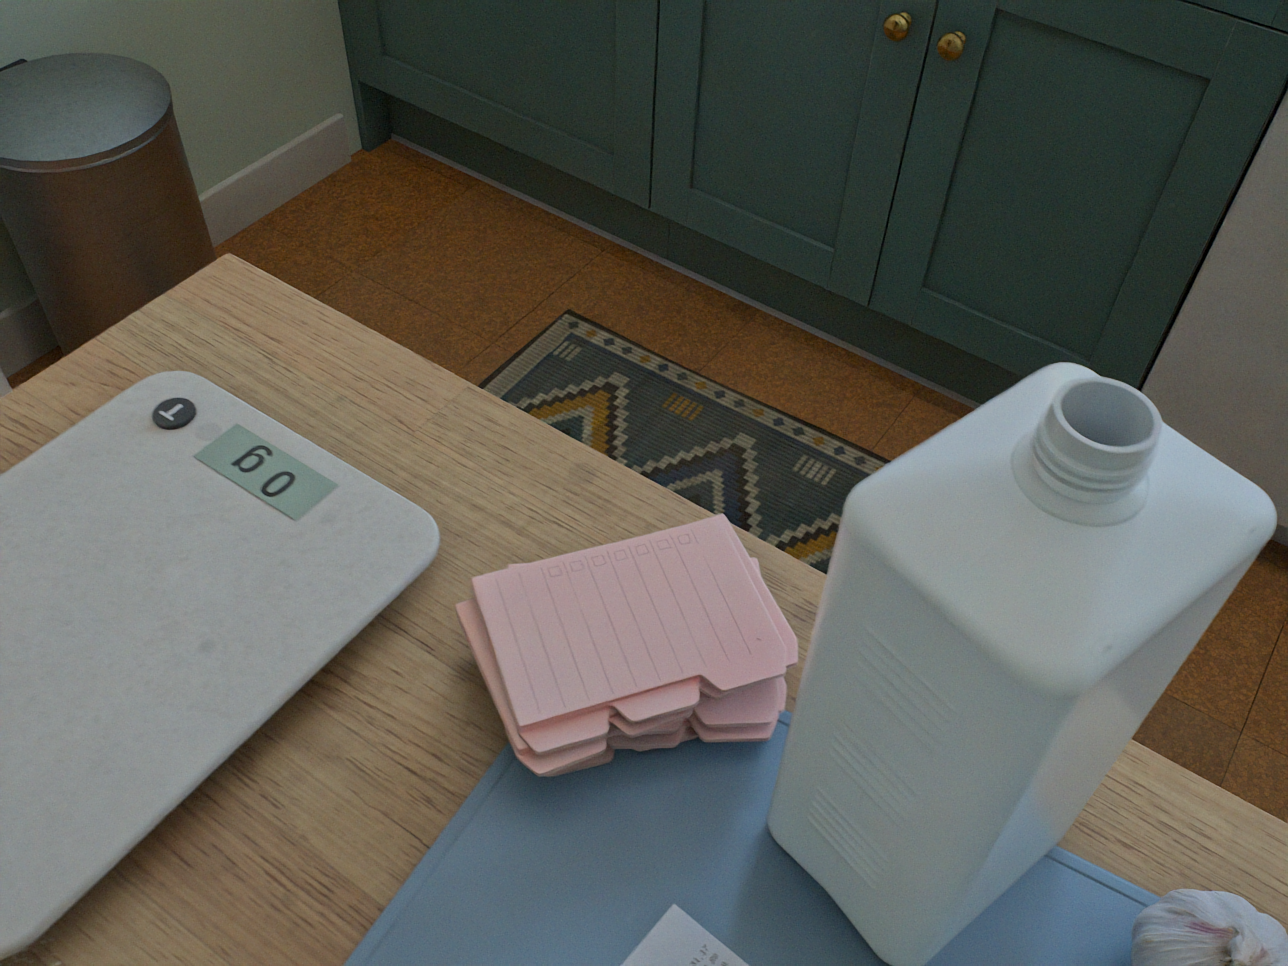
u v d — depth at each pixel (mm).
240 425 509
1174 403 1566
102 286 1598
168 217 1595
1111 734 327
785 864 408
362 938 386
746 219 1807
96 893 392
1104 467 260
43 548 462
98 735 410
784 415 1824
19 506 475
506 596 435
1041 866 413
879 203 1649
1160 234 1442
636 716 406
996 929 397
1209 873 416
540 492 517
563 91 1870
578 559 448
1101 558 265
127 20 1716
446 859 404
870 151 1605
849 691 319
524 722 400
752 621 433
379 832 411
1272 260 1373
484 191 2181
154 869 398
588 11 1742
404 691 448
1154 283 1486
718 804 422
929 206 1605
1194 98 1328
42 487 482
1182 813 431
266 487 487
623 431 1785
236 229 2059
